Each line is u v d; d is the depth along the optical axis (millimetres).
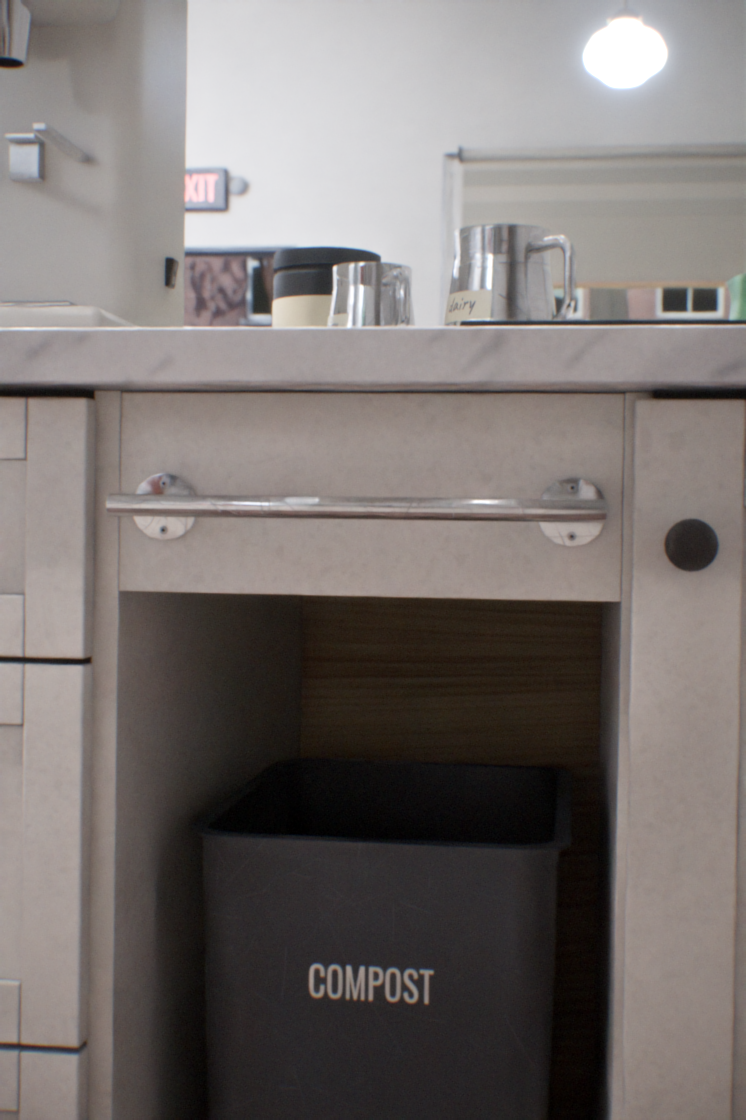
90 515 957
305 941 1015
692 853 899
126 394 963
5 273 1166
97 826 970
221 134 7182
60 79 1158
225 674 1266
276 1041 1021
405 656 1604
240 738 1327
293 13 7126
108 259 1155
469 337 888
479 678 1593
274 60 7142
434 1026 1005
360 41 7084
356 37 7086
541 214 6955
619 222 6903
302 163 7130
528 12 6974
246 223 7172
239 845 1019
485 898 997
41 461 951
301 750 1621
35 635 953
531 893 996
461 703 1596
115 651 967
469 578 935
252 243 7169
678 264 6869
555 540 923
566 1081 1587
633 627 902
